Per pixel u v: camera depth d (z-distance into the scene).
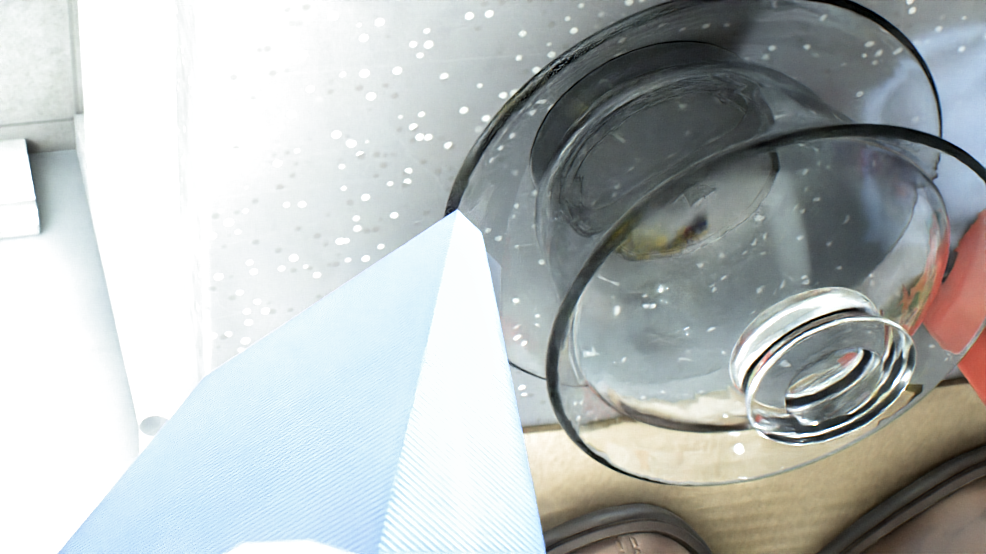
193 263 0.406
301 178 0.379
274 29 0.354
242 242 0.387
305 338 0.067
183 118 0.393
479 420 0.052
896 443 0.473
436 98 0.373
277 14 0.352
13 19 1.379
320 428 0.053
